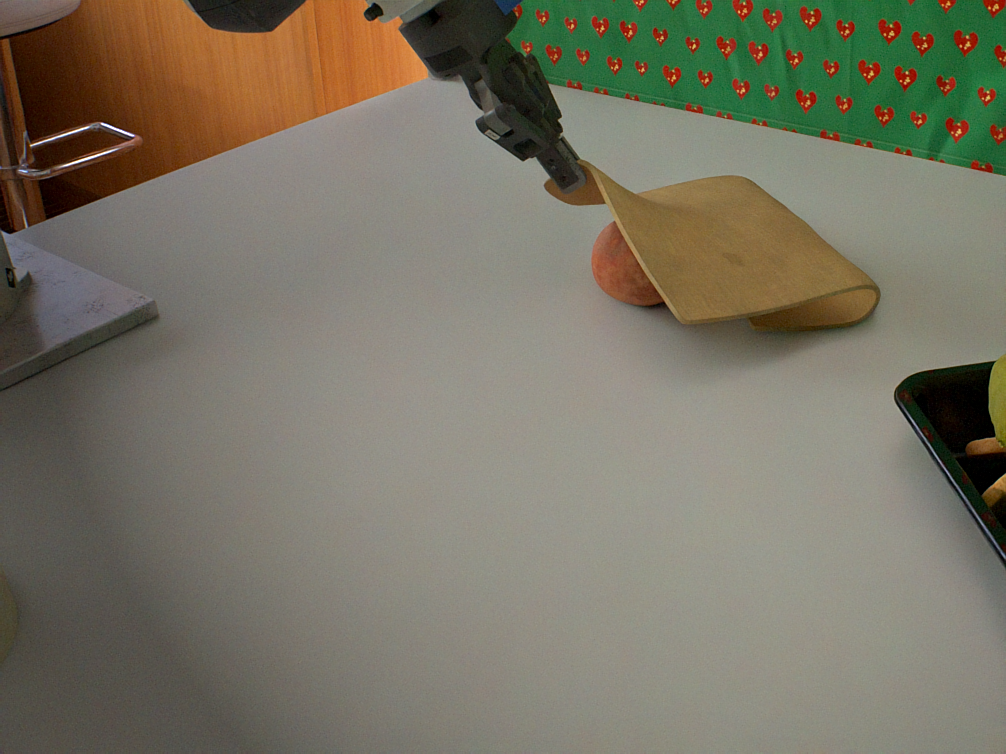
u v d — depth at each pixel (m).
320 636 0.612
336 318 0.935
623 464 0.768
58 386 0.827
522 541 0.694
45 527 0.680
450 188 1.184
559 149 0.909
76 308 0.906
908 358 0.896
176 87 2.652
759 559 0.685
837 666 0.607
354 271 1.012
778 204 1.013
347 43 2.404
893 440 0.798
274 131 2.487
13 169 2.184
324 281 0.993
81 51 2.856
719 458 0.776
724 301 0.848
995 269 1.036
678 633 0.627
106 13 2.728
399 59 2.532
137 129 2.815
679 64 1.391
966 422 0.785
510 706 0.575
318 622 0.622
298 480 0.739
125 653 0.589
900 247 1.074
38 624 0.603
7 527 0.677
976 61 1.208
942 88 1.237
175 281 0.987
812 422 0.816
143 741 0.536
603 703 0.579
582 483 0.748
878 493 0.744
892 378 0.870
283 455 0.763
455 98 1.443
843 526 0.714
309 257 1.035
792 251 0.925
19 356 0.835
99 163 2.987
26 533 0.673
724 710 0.578
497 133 0.852
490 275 1.010
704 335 0.924
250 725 0.552
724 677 0.598
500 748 0.550
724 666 0.606
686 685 0.593
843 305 0.956
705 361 0.888
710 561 0.682
